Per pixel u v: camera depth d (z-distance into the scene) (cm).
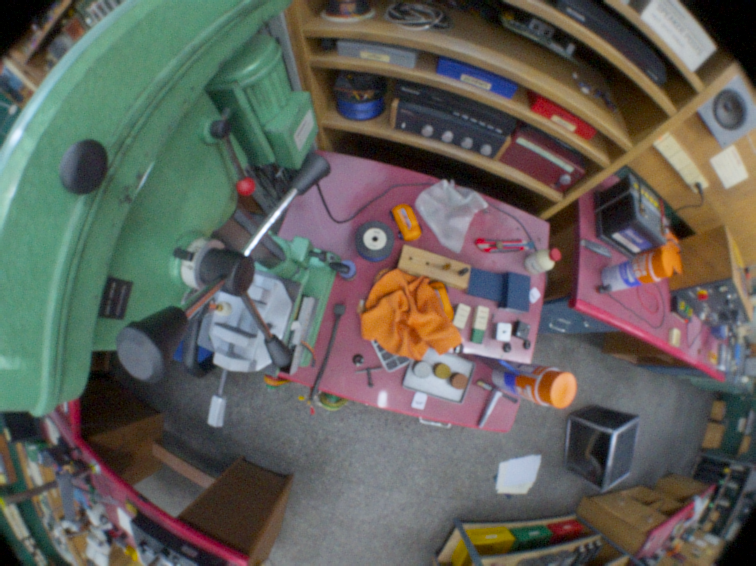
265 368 41.1
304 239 46.8
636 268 47.2
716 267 35.2
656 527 45.8
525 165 57.0
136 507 52.0
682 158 34.0
